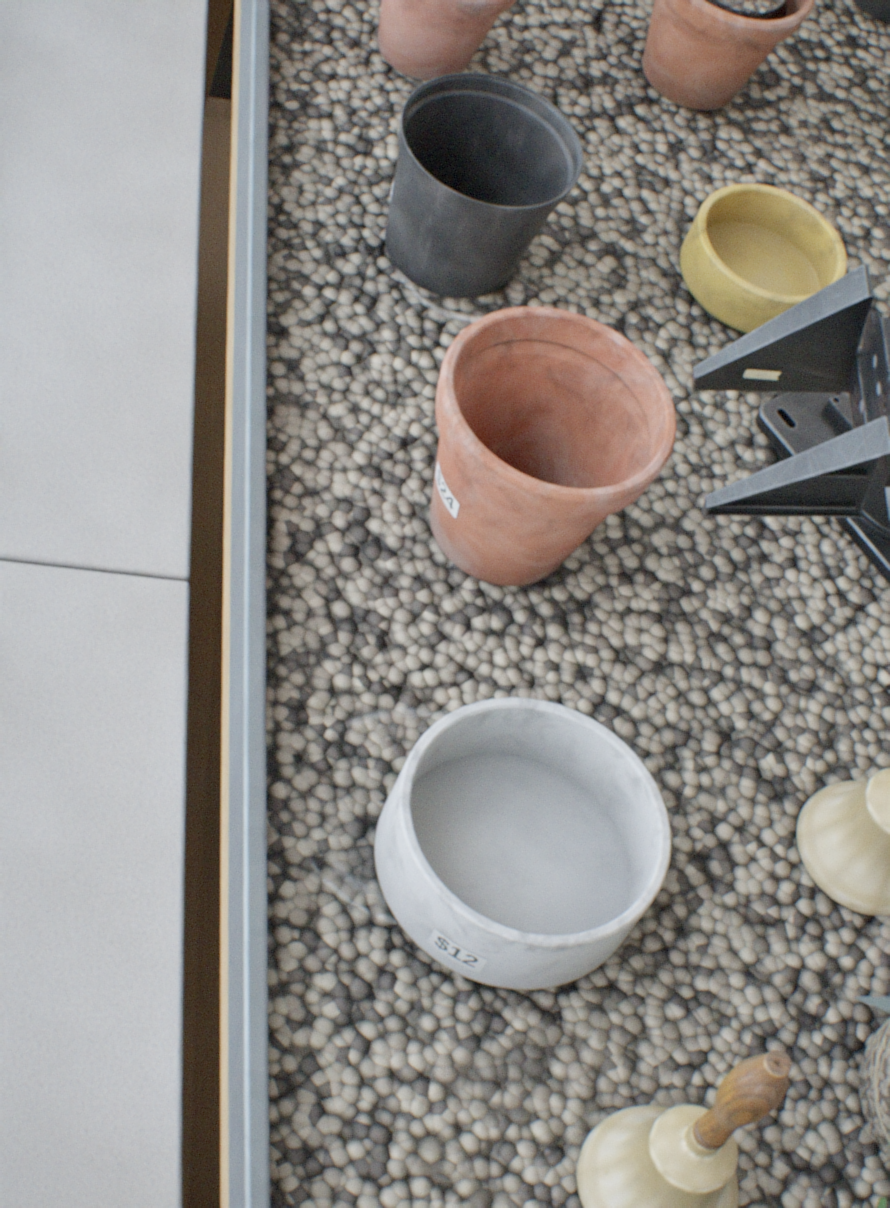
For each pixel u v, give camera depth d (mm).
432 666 1263
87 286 1632
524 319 1264
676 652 1313
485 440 1319
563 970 1148
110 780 1419
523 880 1195
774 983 1209
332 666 1246
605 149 1530
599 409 1291
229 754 1218
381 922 1168
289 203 1426
